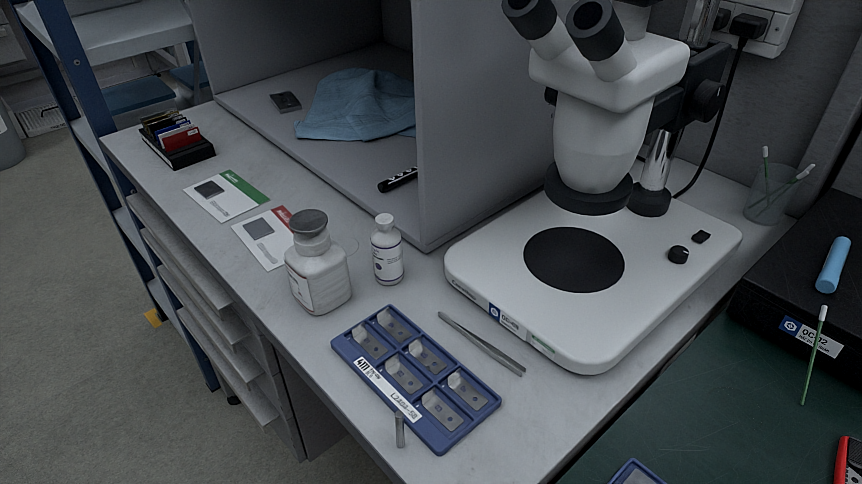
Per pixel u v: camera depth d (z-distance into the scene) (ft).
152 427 4.658
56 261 6.309
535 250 2.238
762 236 2.444
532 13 1.429
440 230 2.335
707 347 1.978
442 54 1.865
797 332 1.876
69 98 4.195
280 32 3.571
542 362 1.939
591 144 1.726
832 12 2.177
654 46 1.599
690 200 2.659
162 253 3.192
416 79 1.870
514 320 1.971
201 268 2.729
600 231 2.334
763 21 2.205
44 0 2.822
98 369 5.131
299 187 2.802
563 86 1.631
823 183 2.490
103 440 4.573
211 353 3.528
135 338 5.411
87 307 5.744
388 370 1.908
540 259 2.195
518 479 1.618
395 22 3.949
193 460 4.425
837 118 2.236
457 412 1.781
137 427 4.661
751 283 1.926
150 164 2.996
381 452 1.691
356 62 3.845
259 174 2.901
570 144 1.769
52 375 5.088
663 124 1.937
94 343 5.371
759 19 2.214
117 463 4.416
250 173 2.910
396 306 2.157
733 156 2.724
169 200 2.733
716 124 2.555
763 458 1.655
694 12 1.907
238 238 2.496
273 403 3.164
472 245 2.278
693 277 2.112
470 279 2.124
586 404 1.807
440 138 2.059
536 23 1.463
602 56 1.383
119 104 3.953
